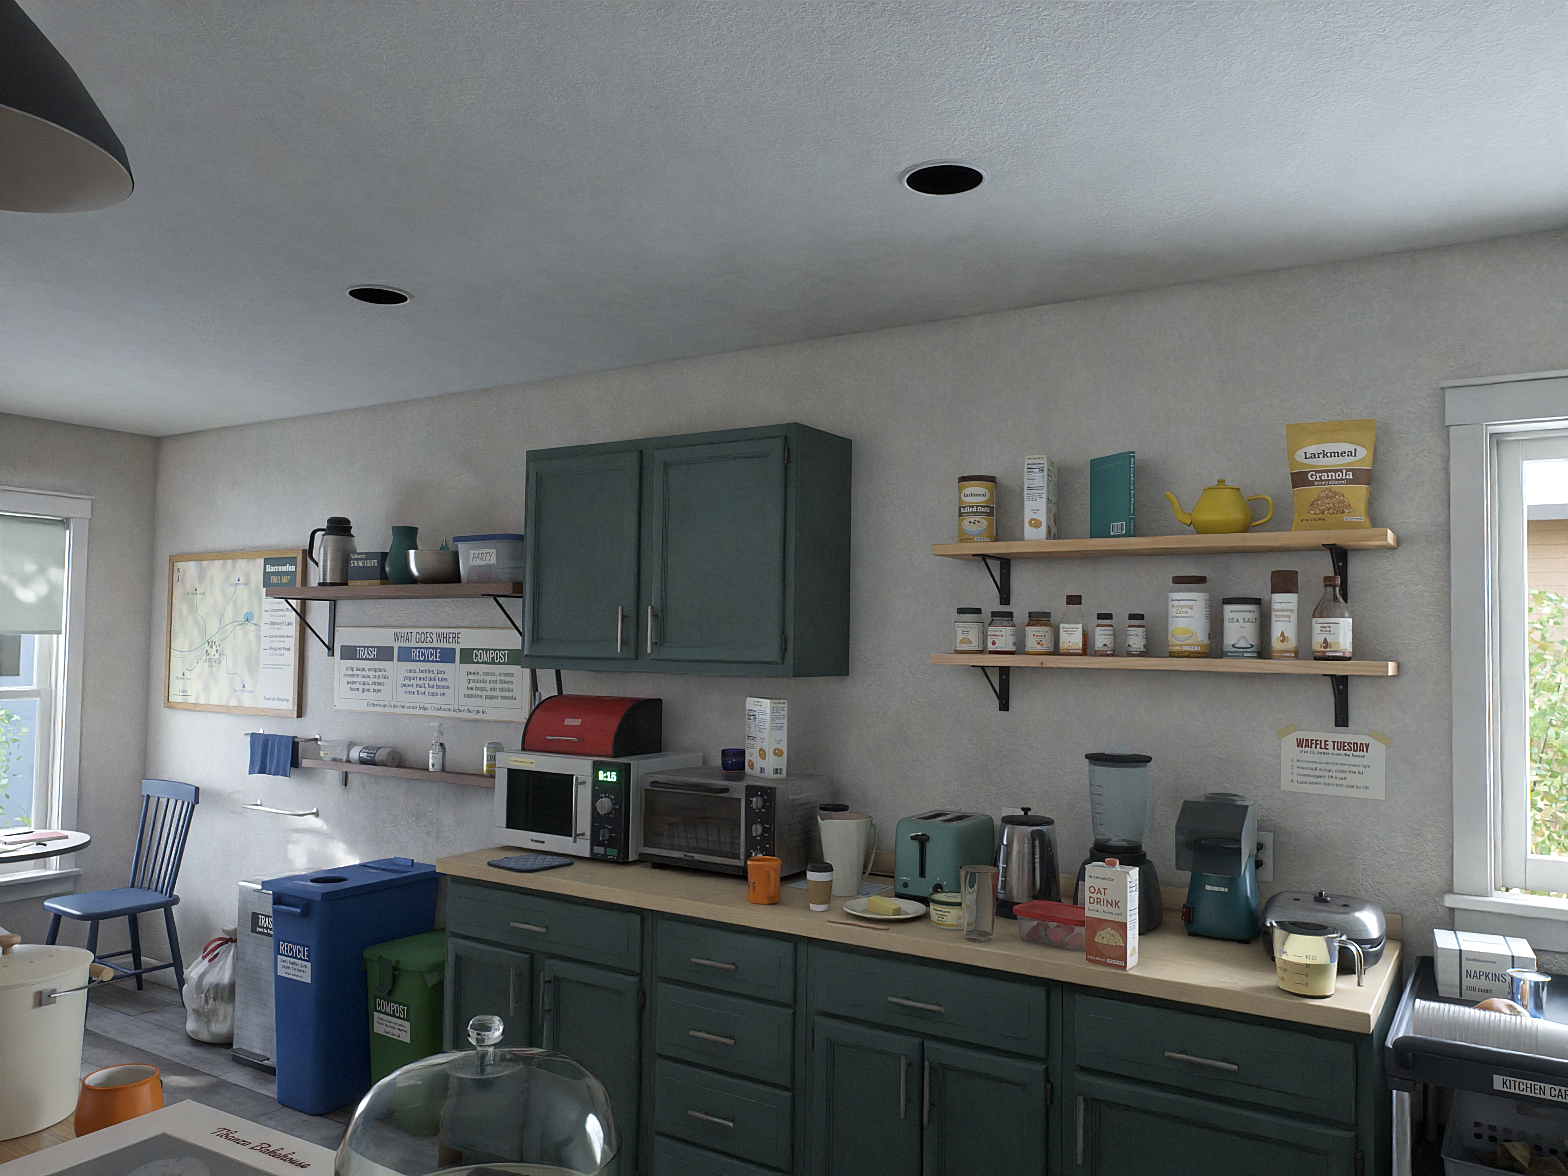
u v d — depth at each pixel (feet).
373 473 14.773
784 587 10.157
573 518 11.491
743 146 6.920
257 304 10.385
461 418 13.940
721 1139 9.130
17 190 3.696
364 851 14.544
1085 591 9.743
